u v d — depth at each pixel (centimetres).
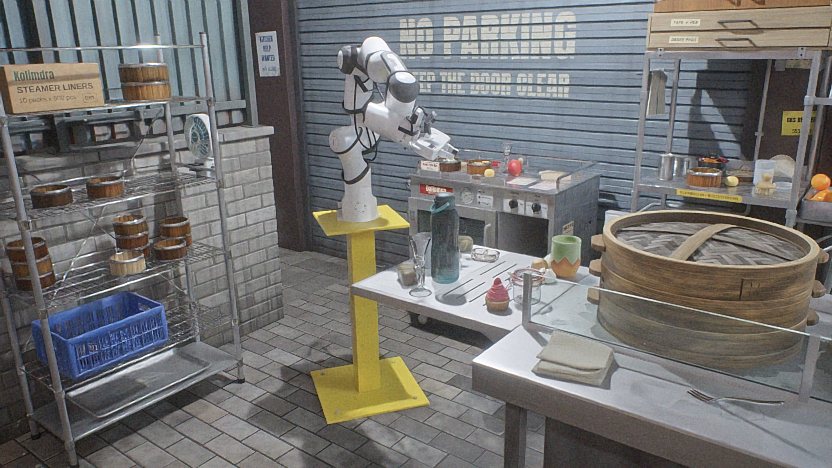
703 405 117.9
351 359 316.6
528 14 332.1
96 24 266.1
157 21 286.3
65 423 230.9
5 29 240.4
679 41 240.2
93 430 240.6
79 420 246.8
